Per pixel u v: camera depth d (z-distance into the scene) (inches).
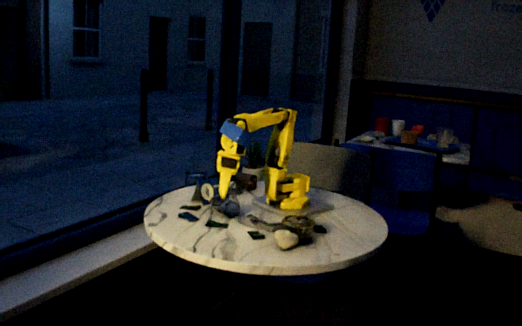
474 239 105.07
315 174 68.80
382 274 94.43
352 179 65.80
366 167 64.45
